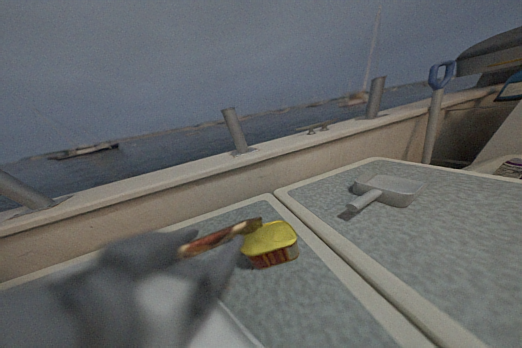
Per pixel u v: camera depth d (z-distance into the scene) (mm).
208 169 466
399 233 254
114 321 51
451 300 167
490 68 755
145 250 74
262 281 228
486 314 152
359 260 228
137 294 63
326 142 602
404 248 229
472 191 307
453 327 149
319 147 604
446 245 221
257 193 624
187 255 182
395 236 251
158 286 69
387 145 750
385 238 251
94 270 63
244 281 234
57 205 438
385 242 245
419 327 161
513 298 158
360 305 179
